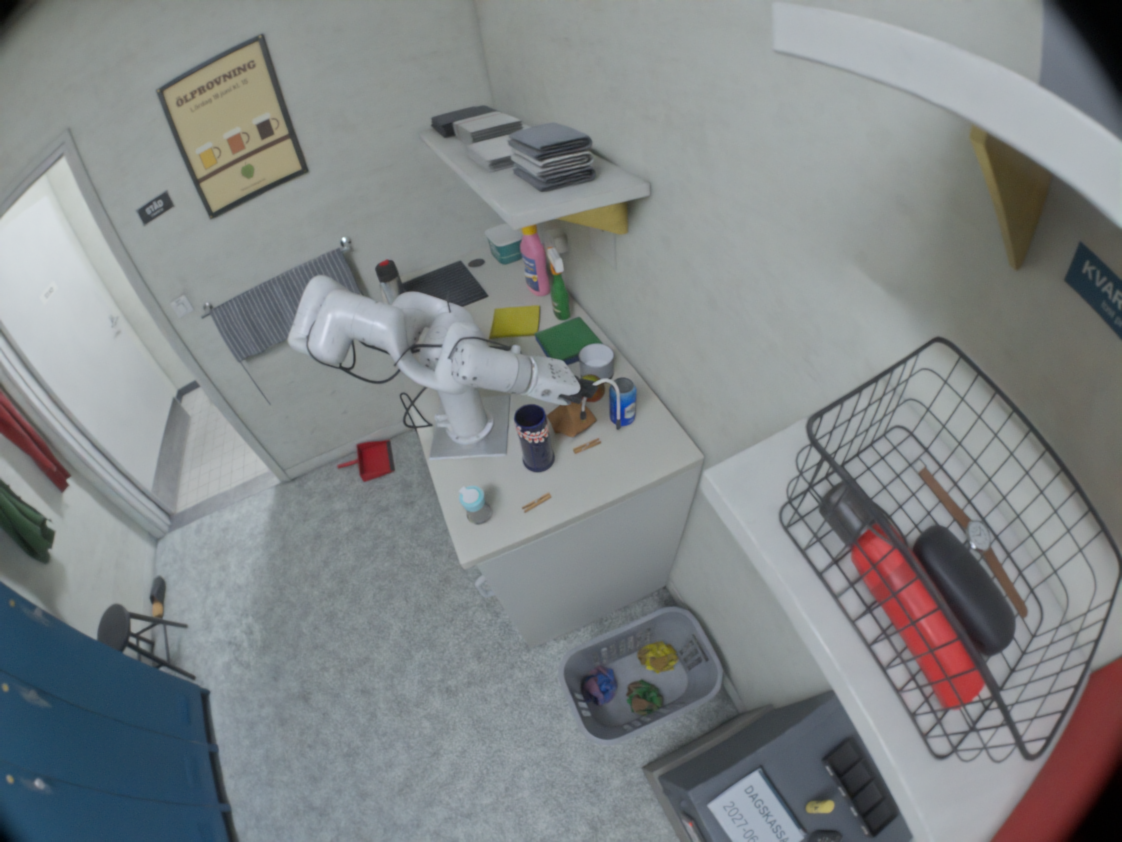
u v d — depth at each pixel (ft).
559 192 2.694
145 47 2.329
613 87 2.489
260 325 5.341
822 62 0.443
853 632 1.018
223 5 2.501
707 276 2.594
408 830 3.959
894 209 1.203
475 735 4.770
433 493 7.158
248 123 3.683
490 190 2.867
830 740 2.073
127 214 3.580
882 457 1.336
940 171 0.932
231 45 2.919
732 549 3.596
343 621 5.899
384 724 4.910
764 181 1.789
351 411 7.294
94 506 5.519
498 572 3.486
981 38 0.474
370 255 5.606
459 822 4.031
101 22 1.701
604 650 5.308
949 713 0.762
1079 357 0.647
